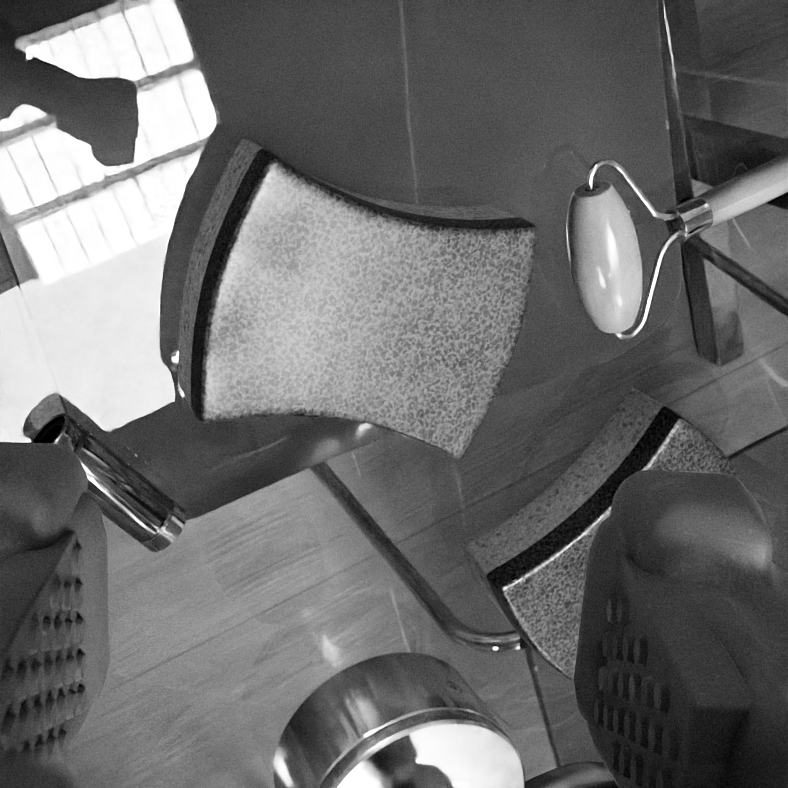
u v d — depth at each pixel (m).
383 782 0.333
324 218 0.268
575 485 0.356
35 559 0.108
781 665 0.099
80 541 0.116
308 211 0.266
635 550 0.115
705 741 0.090
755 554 0.112
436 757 0.337
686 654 0.096
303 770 0.341
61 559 0.109
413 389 0.297
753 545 0.112
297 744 0.349
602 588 0.119
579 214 0.312
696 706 0.089
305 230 0.268
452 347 0.297
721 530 0.112
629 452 0.348
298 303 0.274
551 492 0.361
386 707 0.339
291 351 0.278
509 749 0.348
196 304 0.275
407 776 0.336
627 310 0.325
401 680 0.350
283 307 0.273
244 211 0.260
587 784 0.412
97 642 0.121
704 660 0.095
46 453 0.116
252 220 0.261
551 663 0.358
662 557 0.112
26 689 0.095
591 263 0.316
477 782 0.349
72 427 0.281
